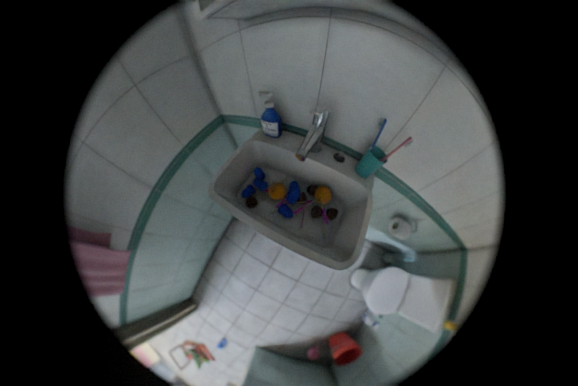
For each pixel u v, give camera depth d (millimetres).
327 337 516
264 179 447
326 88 191
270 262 915
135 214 210
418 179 209
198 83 239
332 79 162
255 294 778
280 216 387
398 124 154
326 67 141
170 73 119
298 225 373
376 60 73
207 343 399
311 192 384
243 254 942
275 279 847
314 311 686
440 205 177
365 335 384
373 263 834
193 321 529
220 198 283
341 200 389
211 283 793
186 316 435
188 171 442
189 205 525
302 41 99
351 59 99
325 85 185
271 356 384
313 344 486
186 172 433
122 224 147
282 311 701
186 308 520
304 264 900
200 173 525
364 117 204
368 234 829
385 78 94
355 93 165
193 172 476
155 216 316
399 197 325
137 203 216
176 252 485
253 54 152
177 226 469
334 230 358
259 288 806
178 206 448
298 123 340
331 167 316
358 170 297
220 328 552
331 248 306
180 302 520
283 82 220
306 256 223
